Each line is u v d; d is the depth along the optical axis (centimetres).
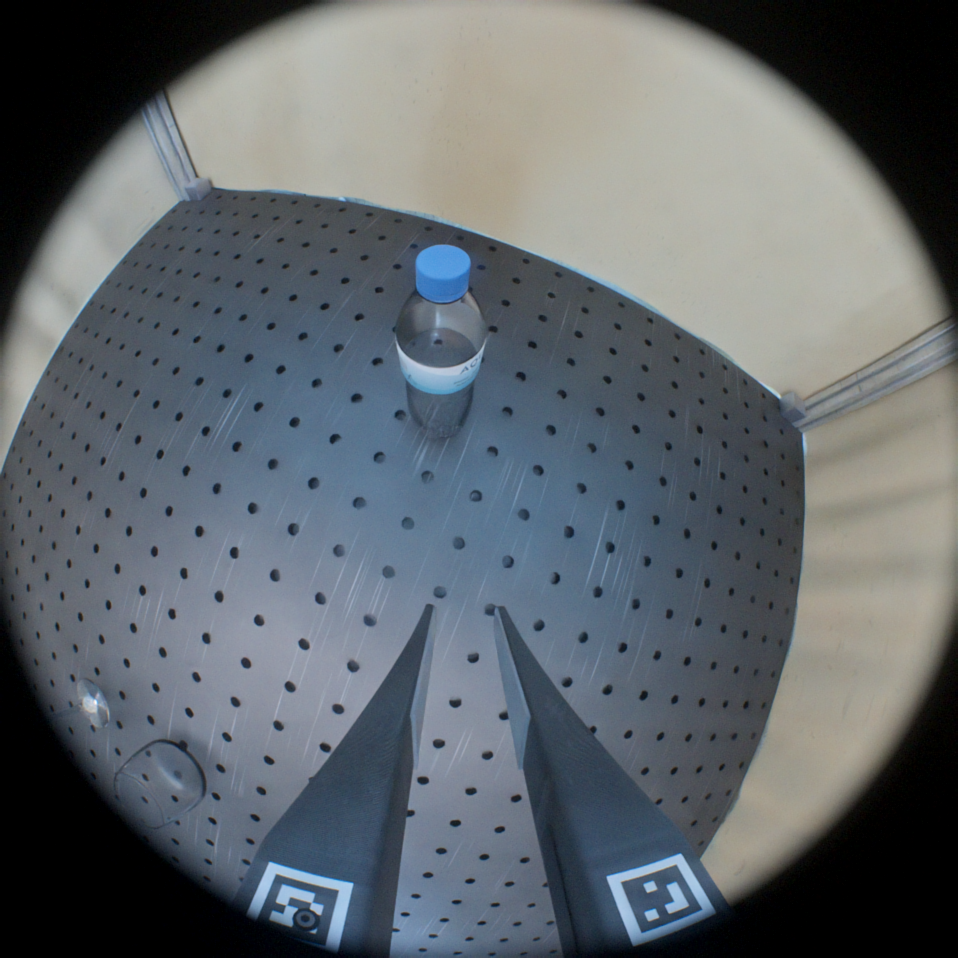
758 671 33.7
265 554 28.8
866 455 31.6
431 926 18.0
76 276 26.1
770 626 35.7
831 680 25.5
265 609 27.5
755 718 31.8
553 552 33.6
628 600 33.5
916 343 20.4
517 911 20.3
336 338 35.7
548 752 5.5
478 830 24.2
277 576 29.6
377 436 33.7
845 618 28.1
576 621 32.1
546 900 21.2
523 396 37.5
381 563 30.7
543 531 34.0
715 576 36.0
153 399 30.0
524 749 6.9
